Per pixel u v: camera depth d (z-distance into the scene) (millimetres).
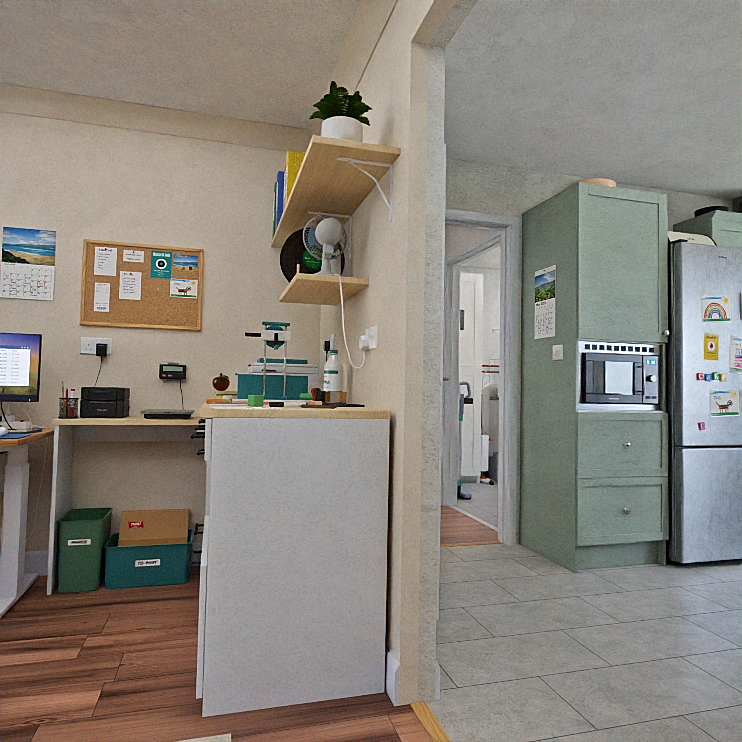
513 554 3244
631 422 3048
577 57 2380
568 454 3013
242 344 3047
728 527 3095
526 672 1881
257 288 3081
